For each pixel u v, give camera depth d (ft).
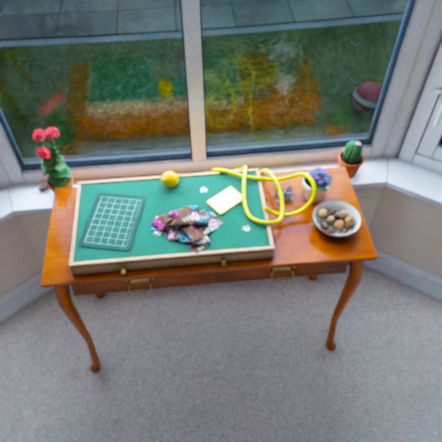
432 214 6.924
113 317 7.846
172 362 7.367
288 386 7.114
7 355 7.513
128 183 6.135
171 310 7.896
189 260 5.499
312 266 5.811
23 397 7.121
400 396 7.011
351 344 7.486
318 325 7.683
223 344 7.521
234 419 6.853
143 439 6.727
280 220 5.706
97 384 7.198
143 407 6.981
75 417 6.928
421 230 7.220
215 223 5.708
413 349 7.427
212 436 6.727
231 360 7.364
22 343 7.623
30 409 7.016
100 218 5.786
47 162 6.222
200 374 7.246
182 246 5.520
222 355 7.415
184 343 7.546
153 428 6.808
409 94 6.303
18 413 6.989
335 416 6.856
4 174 6.772
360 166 6.684
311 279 8.168
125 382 7.203
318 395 7.031
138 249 5.509
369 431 6.736
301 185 6.275
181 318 7.805
